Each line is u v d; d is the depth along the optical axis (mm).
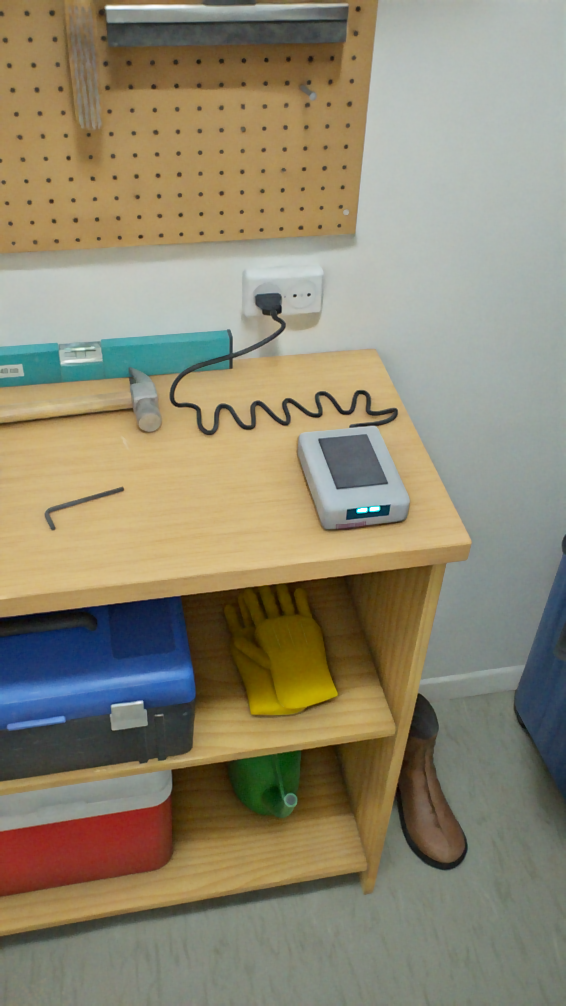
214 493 1093
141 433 1171
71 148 1062
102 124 1051
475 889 1684
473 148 1183
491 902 1668
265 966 1571
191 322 1268
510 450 1548
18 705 1144
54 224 1116
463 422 1486
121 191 1106
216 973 1560
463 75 1119
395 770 1404
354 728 1335
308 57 1048
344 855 1616
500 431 1515
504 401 1474
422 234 1249
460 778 1850
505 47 1107
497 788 1837
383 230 1234
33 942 1585
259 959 1579
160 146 1080
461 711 1968
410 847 1733
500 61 1117
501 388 1455
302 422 1201
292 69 1053
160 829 1497
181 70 1030
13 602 969
